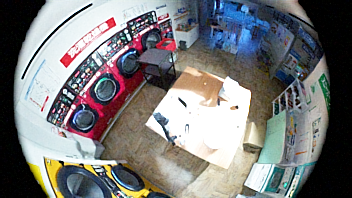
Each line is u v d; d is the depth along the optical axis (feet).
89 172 2.203
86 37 3.440
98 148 6.131
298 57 3.381
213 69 9.758
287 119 3.166
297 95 2.896
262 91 7.421
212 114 4.794
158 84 8.864
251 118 6.427
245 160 4.867
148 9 5.917
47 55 1.625
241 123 4.220
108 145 7.014
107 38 4.745
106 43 4.786
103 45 4.673
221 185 4.325
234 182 4.174
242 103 4.768
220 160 3.535
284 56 4.638
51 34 0.859
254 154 4.867
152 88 9.553
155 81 9.115
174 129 4.710
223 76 9.095
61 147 2.830
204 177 4.962
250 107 6.929
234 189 3.830
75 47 3.122
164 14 7.649
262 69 8.891
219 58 10.612
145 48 7.797
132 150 6.666
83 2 1.108
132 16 5.263
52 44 1.659
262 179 2.461
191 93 5.636
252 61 9.804
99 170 2.967
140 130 7.496
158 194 3.792
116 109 8.083
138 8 5.168
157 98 8.859
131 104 8.948
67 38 2.383
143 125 7.694
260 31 11.926
